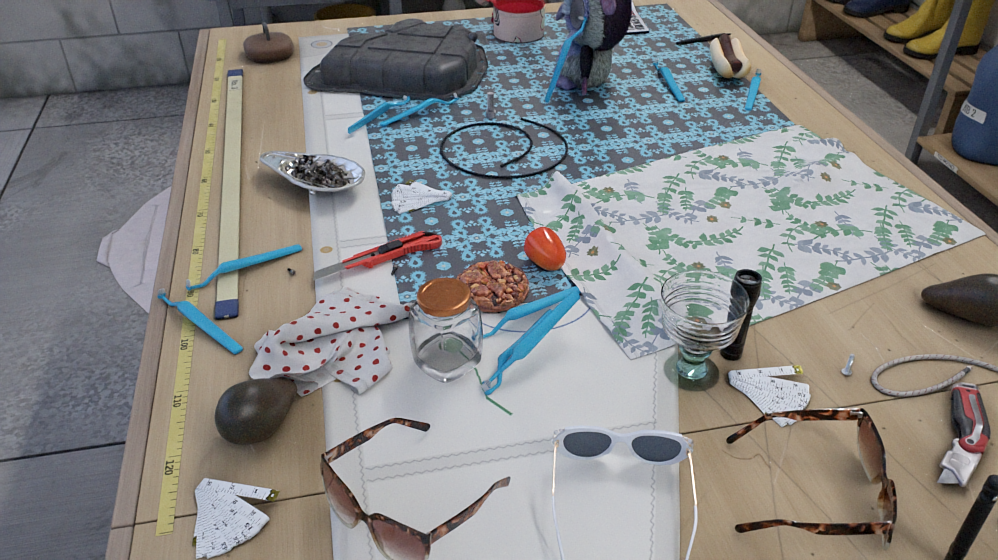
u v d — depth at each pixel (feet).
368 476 2.902
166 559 2.644
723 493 2.847
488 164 4.583
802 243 3.981
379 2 11.541
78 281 8.106
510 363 3.239
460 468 2.929
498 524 2.746
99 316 7.693
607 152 4.689
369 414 3.131
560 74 5.361
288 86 5.386
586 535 2.707
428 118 5.015
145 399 3.196
